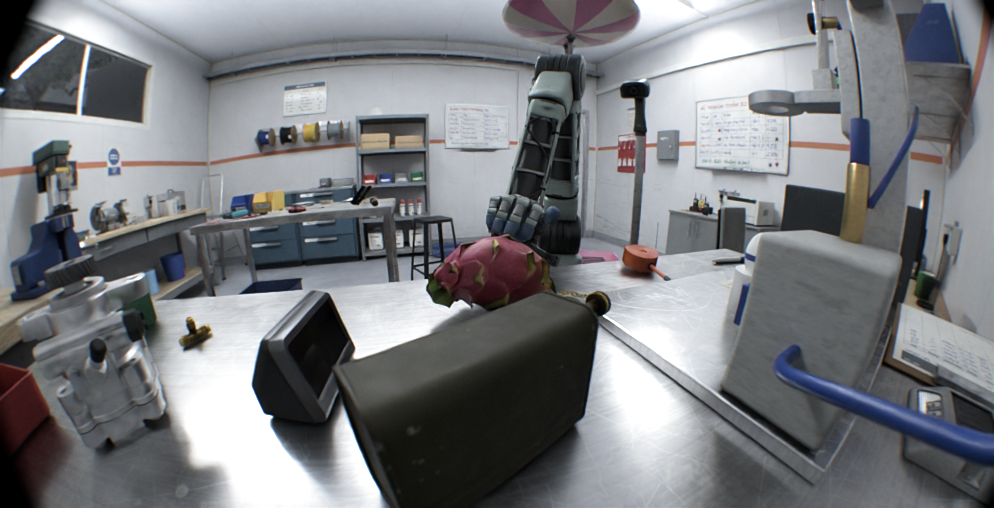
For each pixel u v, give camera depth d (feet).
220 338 0.705
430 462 0.274
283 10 6.671
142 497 0.171
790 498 0.267
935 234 2.495
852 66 0.362
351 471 0.390
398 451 0.243
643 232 13.054
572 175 2.559
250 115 9.767
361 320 0.925
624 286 1.256
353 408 0.304
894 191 0.339
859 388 0.393
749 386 0.449
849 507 0.192
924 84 1.045
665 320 0.852
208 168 9.553
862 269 0.256
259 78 9.431
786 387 0.373
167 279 6.236
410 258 12.368
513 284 0.928
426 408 0.266
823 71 0.471
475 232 14.726
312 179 11.603
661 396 0.582
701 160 9.484
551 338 0.392
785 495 0.276
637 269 1.444
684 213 9.087
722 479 0.350
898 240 0.342
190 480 0.258
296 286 5.639
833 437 0.309
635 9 2.917
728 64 7.473
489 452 0.340
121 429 0.241
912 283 2.003
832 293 0.305
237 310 0.907
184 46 5.928
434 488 0.285
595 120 15.226
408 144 11.630
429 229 12.513
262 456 0.368
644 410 0.546
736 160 8.092
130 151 4.616
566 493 0.378
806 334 0.347
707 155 9.190
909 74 1.127
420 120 12.409
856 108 0.392
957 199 1.247
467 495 0.328
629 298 1.027
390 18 9.114
